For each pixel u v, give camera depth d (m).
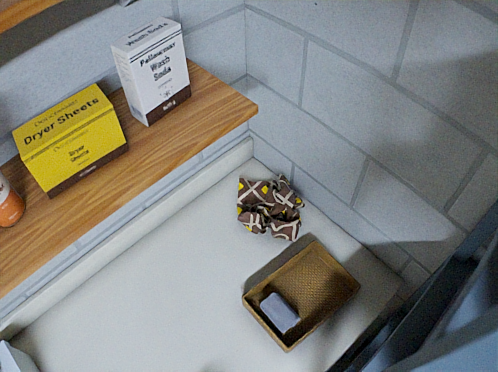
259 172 1.129
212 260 0.965
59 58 0.543
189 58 0.759
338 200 0.958
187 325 0.864
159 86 0.571
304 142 0.921
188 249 0.984
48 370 0.779
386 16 0.529
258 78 0.904
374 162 0.768
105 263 0.946
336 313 0.875
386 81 0.616
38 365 0.784
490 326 0.163
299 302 0.890
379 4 0.524
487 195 0.571
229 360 0.814
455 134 0.561
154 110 0.593
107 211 0.519
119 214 0.905
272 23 0.742
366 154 0.773
